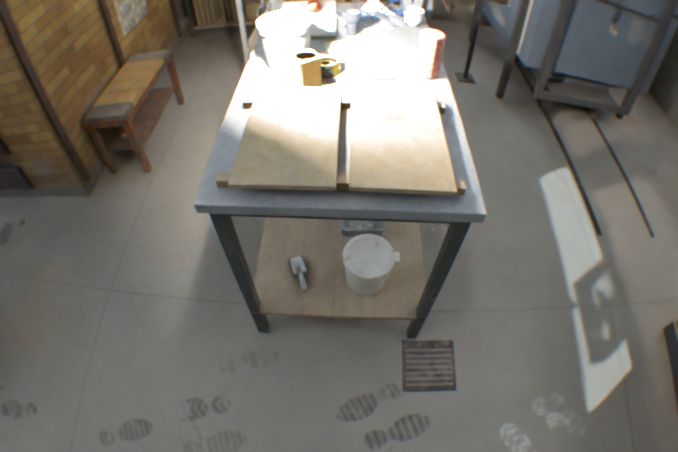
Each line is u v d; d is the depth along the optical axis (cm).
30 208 207.1
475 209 88.7
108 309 166.6
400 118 102.6
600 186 208.4
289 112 104.9
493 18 250.2
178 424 136.3
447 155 93.9
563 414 131.9
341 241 161.7
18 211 206.1
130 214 201.1
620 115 251.1
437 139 97.5
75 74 181.1
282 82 121.3
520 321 159.7
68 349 153.0
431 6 171.5
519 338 154.9
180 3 339.2
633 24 173.5
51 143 174.6
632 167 219.9
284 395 144.9
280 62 121.0
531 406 136.0
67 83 175.4
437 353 153.3
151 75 208.2
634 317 154.7
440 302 167.6
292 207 90.2
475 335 157.3
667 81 256.9
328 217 96.4
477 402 139.6
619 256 177.1
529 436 128.4
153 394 143.4
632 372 137.9
